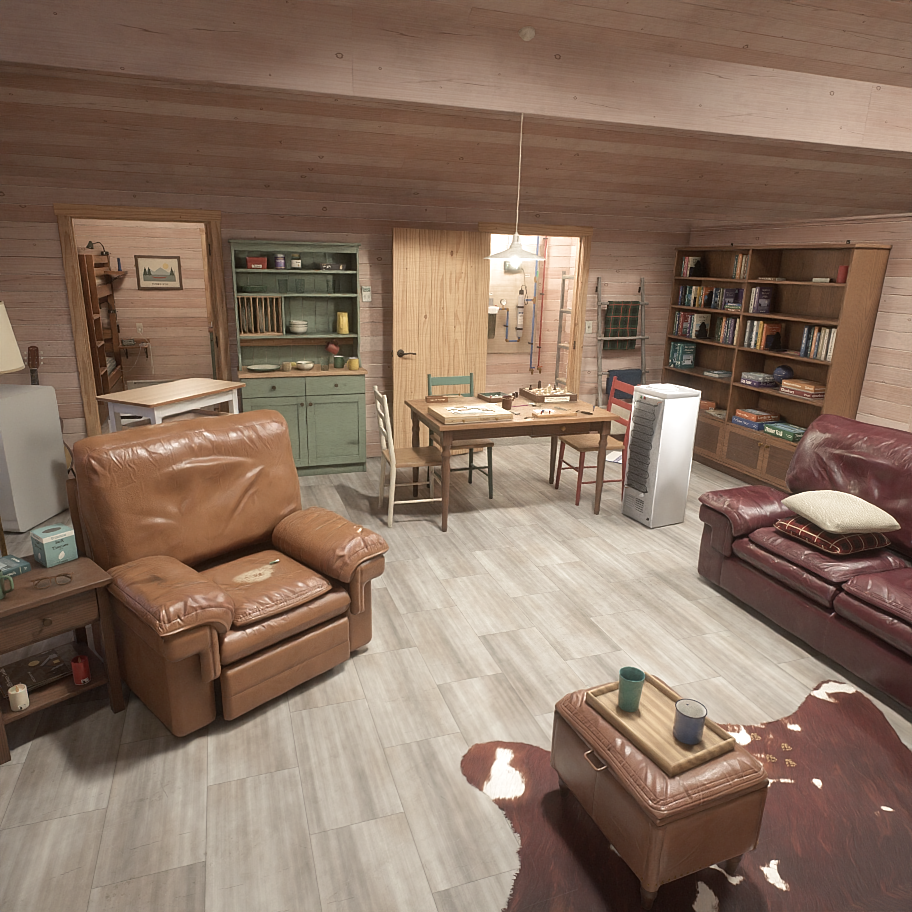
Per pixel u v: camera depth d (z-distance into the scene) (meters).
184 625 2.223
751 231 5.675
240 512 2.899
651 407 4.317
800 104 4.751
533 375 7.763
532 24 3.954
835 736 2.533
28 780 2.239
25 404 4.157
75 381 5.059
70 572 2.458
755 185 6.037
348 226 5.379
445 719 2.584
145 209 4.872
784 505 3.493
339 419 5.374
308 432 5.315
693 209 6.295
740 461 5.543
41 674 2.511
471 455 5.268
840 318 4.551
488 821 2.116
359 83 3.794
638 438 4.462
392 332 5.464
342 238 5.391
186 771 2.294
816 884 1.920
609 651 3.065
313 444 5.356
